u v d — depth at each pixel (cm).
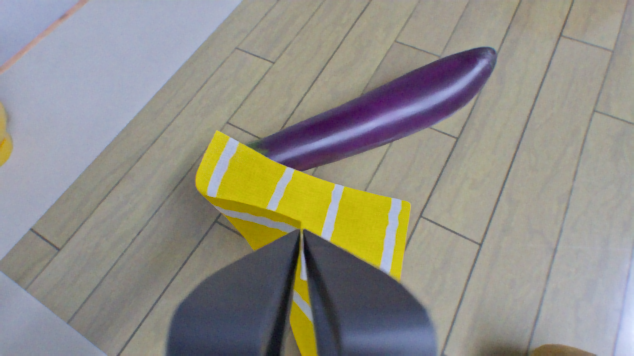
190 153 28.5
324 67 31.8
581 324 21.5
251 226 19.1
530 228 24.3
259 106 30.2
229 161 23.1
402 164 27.0
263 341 6.9
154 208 26.5
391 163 27.1
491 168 26.4
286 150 23.5
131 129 29.9
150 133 29.6
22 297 24.2
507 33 32.4
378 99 24.7
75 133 30.2
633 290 22.2
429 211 25.2
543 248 23.6
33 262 25.1
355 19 34.3
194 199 26.7
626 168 25.9
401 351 6.7
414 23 33.6
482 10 33.9
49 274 24.7
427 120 25.1
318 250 11.2
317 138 23.8
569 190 25.3
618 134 27.1
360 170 27.0
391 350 6.7
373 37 33.1
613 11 32.9
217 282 8.4
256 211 17.1
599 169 25.9
